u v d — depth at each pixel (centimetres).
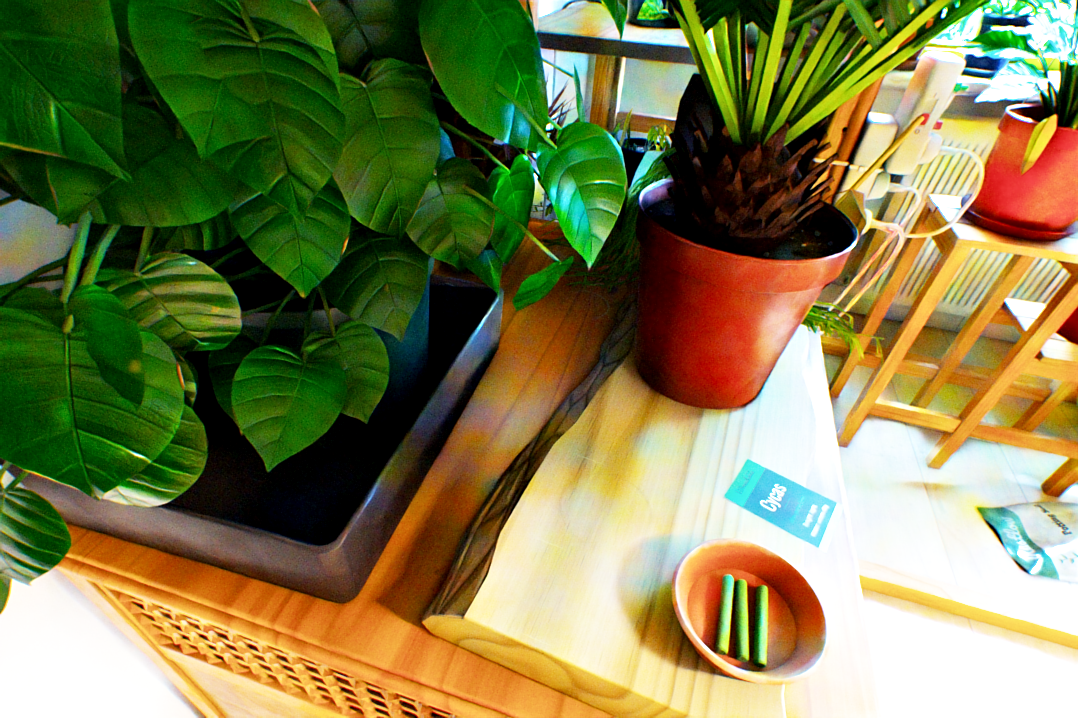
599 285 67.3
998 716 100.2
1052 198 105.4
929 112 65.4
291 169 17.4
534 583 33.9
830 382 174.2
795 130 35.5
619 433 44.5
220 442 46.5
